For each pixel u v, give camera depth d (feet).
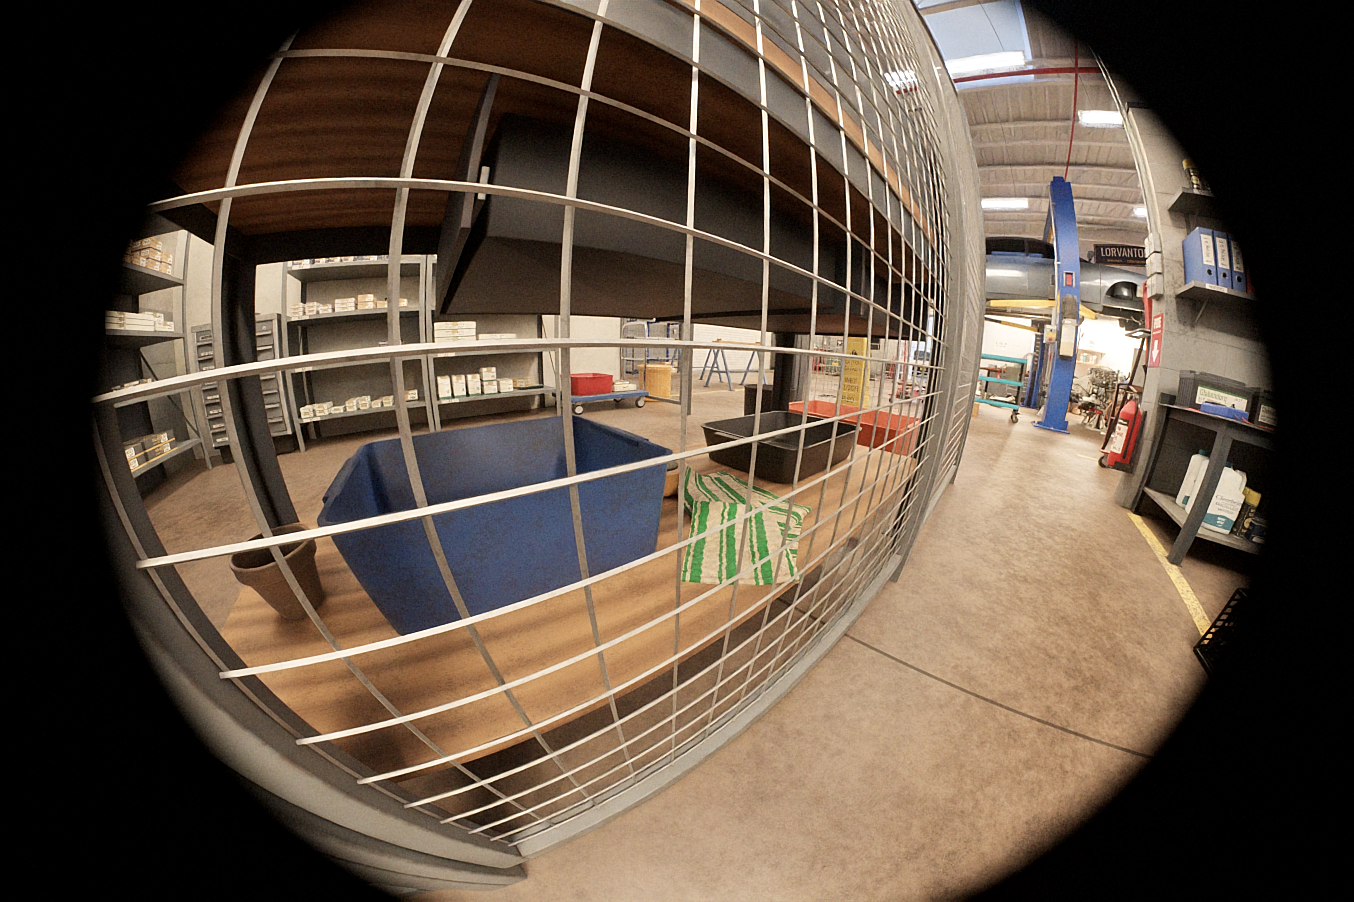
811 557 1.475
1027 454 6.021
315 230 1.034
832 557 2.812
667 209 0.833
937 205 1.294
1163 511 2.309
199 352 2.647
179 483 2.311
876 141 0.924
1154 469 2.458
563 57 0.462
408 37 0.245
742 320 2.627
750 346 0.498
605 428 1.740
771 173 1.146
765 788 0.909
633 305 1.873
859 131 0.823
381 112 0.471
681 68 0.540
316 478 3.668
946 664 1.462
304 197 0.723
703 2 0.326
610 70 0.537
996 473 4.830
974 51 4.637
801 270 0.538
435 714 0.574
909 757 0.927
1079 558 2.132
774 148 0.942
